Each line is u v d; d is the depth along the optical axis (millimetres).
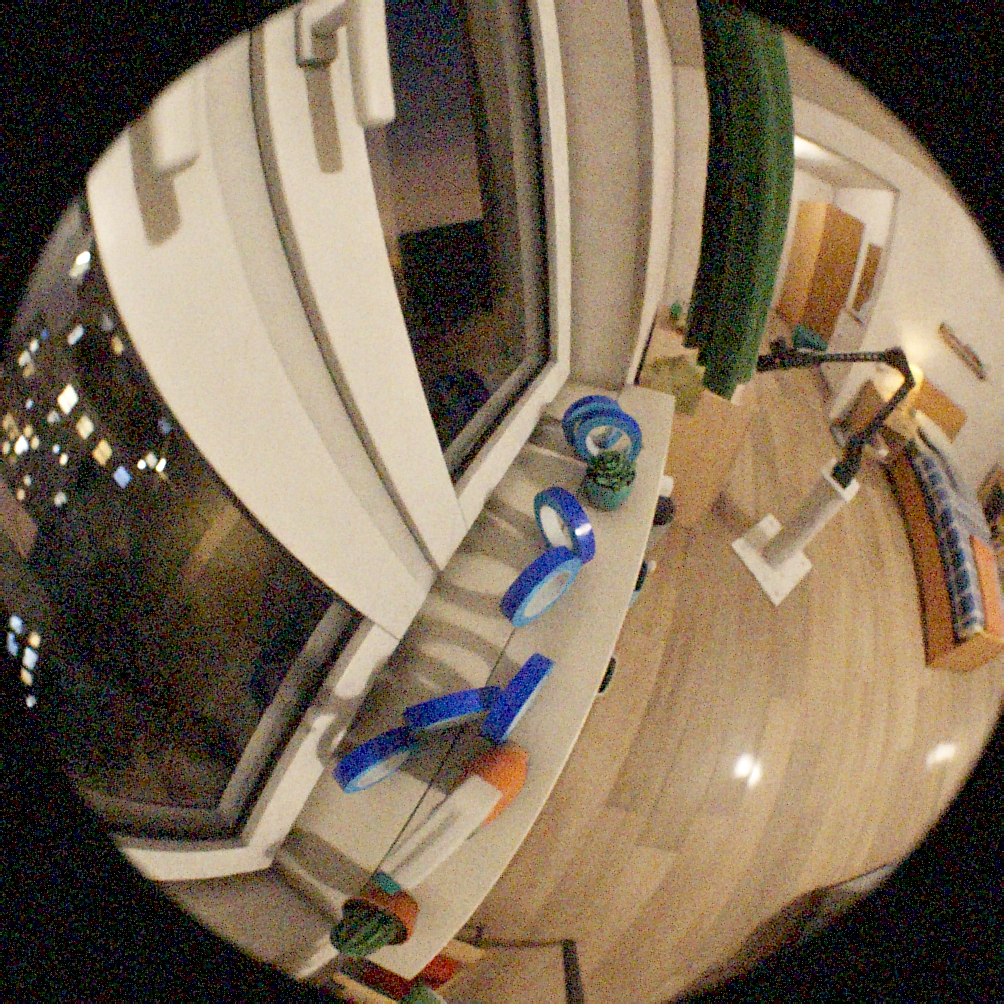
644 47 186
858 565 1199
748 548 1384
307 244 140
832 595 1142
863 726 662
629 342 720
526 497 586
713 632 1174
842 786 516
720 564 1367
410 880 83
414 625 451
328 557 250
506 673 402
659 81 377
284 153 85
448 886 200
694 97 786
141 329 70
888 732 558
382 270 205
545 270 506
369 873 200
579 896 536
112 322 56
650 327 1334
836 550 1290
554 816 791
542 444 667
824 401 2169
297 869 174
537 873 628
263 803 180
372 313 215
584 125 331
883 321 1149
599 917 447
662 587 1338
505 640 432
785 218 312
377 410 259
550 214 423
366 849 227
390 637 371
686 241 1720
